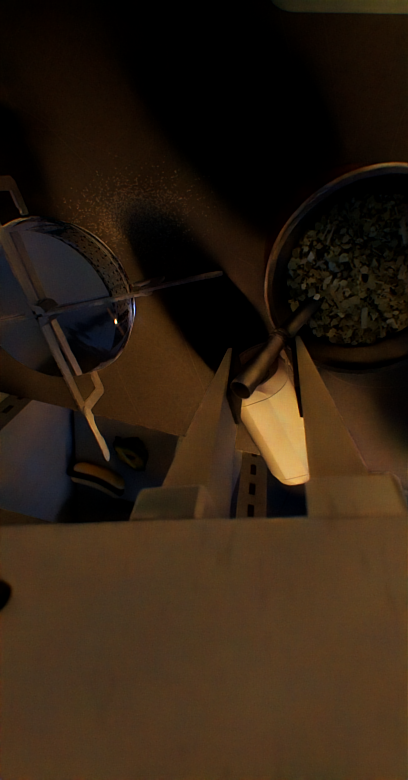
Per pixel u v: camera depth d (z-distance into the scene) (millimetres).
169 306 280
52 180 247
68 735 51
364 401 293
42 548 79
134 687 53
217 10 190
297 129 210
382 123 202
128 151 230
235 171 226
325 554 60
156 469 890
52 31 206
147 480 916
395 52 186
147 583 65
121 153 232
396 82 192
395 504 74
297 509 1623
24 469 687
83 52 208
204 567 64
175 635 57
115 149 231
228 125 214
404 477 325
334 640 51
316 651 50
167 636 57
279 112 207
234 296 267
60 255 194
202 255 256
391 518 61
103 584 68
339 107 201
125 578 67
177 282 182
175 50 201
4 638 65
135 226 253
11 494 661
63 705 54
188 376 310
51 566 74
